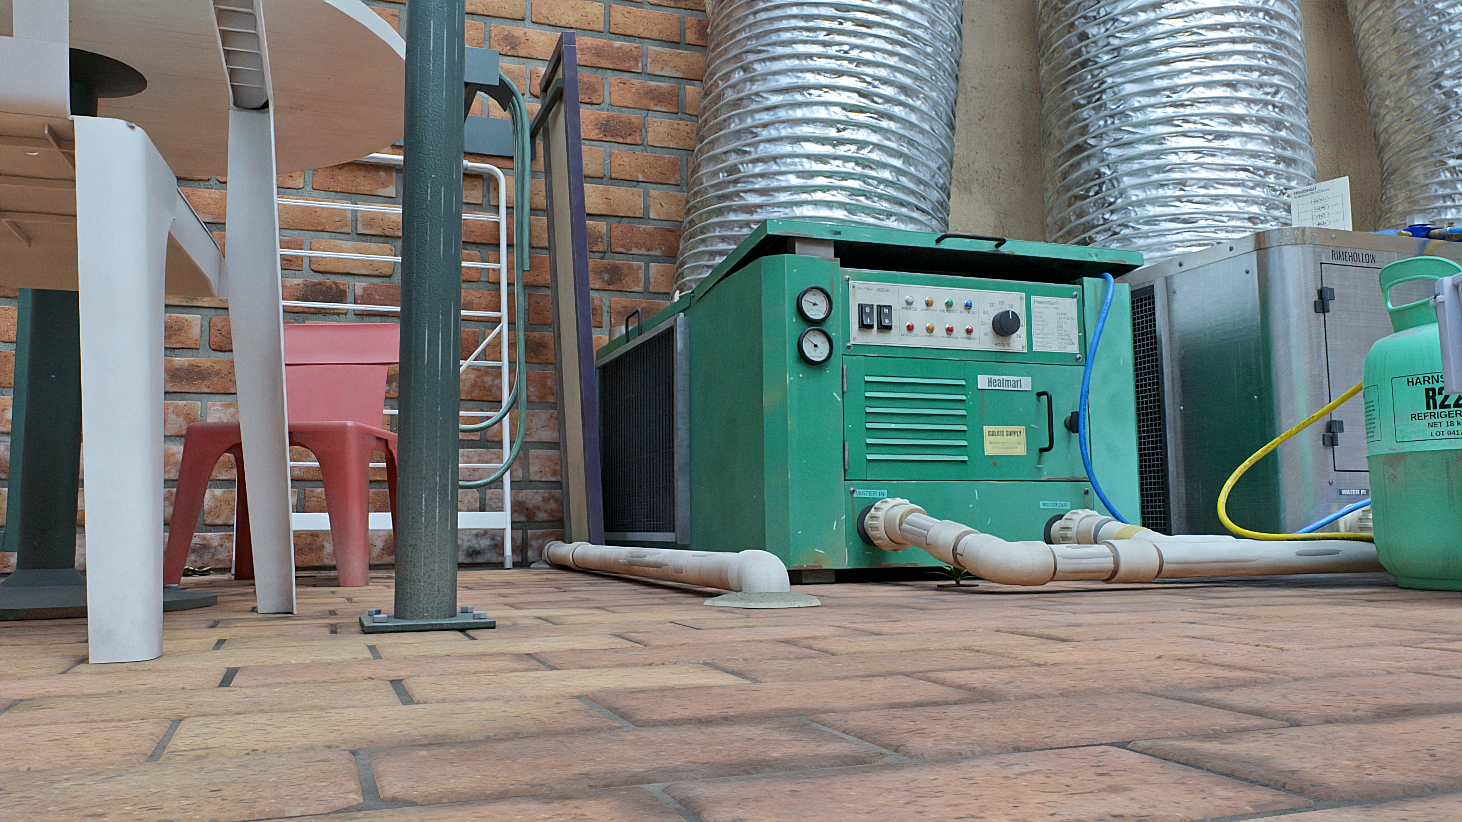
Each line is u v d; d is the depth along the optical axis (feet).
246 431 4.350
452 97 3.812
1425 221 7.594
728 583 4.820
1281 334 7.091
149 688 2.286
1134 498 6.852
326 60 4.861
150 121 5.560
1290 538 5.851
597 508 8.511
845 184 8.196
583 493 8.936
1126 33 9.501
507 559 8.931
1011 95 11.773
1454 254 7.526
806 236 6.258
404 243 3.759
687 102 10.527
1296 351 7.044
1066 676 2.306
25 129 3.004
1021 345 6.699
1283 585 5.558
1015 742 1.625
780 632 3.333
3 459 8.367
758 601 4.374
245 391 4.353
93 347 2.841
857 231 6.377
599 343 10.003
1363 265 7.244
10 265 4.109
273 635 3.433
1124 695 2.056
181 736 1.732
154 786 1.393
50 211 3.769
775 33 8.565
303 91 5.201
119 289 2.888
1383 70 11.779
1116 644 2.910
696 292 7.291
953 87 9.035
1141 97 9.344
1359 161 13.372
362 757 1.593
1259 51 9.250
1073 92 9.843
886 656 2.712
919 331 6.473
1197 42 9.243
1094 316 6.891
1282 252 7.127
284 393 4.233
